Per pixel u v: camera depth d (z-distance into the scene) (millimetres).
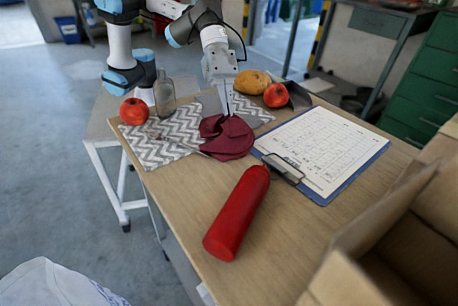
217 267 357
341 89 2132
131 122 588
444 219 279
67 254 1094
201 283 842
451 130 357
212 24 544
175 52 3112
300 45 3537
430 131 1483
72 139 1709
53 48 3047
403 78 1496
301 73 2366
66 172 1470
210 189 469
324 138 602
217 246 340
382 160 554
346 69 2275
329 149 570
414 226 311
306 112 695
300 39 3765
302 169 516
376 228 256
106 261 1077
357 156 555
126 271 1048
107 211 1273
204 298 808
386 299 146
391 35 1446
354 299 172
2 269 1034
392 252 351
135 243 1146
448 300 304
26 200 1305
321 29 2325
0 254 1082
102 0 613
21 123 1828
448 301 304
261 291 335
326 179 496
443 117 1405
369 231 244
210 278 345
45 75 2460
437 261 300
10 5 4719
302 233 405
